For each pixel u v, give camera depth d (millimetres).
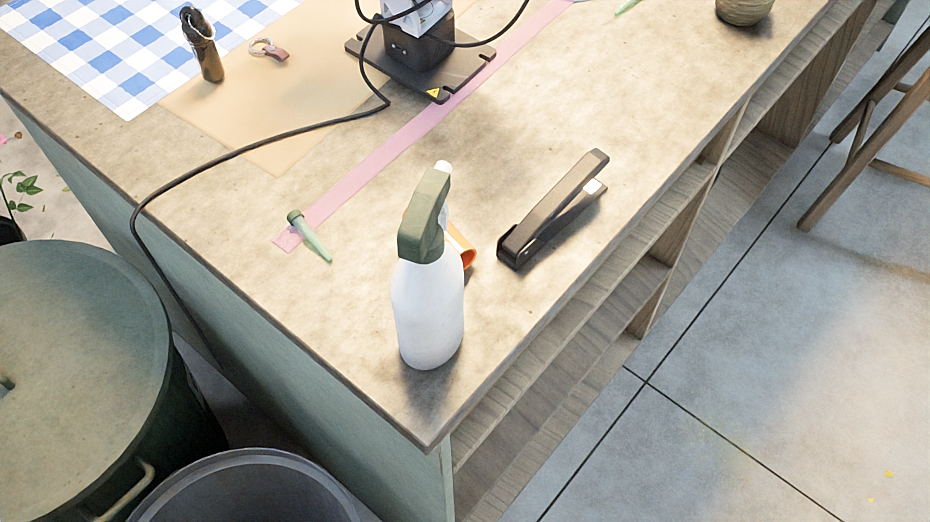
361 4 1113
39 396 1101
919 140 2178
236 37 1071
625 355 1680
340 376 798
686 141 972
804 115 1924
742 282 1913
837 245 1976
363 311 834
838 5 1391
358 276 858
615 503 1611
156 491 1173
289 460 1224
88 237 1972
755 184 1947
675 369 1781
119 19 1089
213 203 913
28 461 1064
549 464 1655
